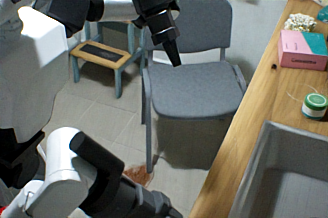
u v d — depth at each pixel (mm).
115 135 2770
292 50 1731
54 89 1039
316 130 1487
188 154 2662
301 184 1516
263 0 2725
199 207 1228
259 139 1441
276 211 1425
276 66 1743
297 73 1740
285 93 1639
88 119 2877
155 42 987
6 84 874
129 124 2852
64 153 705
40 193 681
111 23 3134
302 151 1497
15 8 859
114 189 738
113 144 2708
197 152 2677
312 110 1505
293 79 1708
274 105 1583
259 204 1445
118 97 3039
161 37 975
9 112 912
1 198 1182
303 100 1610
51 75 995
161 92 2312
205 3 2437
